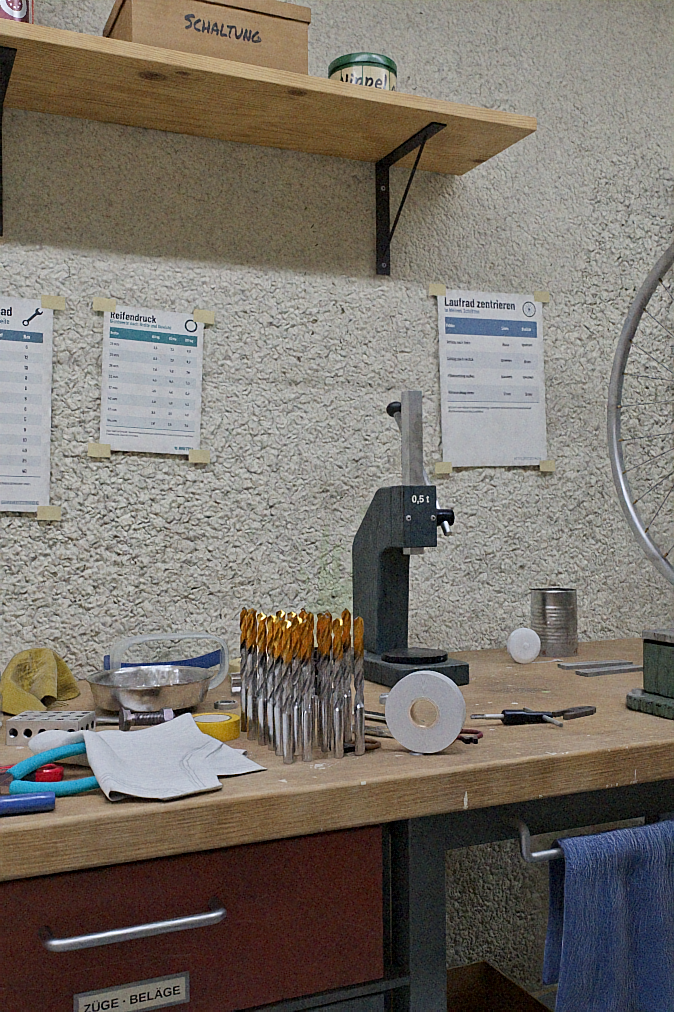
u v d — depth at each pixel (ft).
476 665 4.951
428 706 3.914
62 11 4.660
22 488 4.544
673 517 6.150
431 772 2.946
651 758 3.284
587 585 5.868
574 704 3.924
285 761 3.028
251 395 5.027
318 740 3.253
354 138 4.946
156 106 4.535
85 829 2.529
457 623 5.503
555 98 5.818
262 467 5.040
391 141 4.991
